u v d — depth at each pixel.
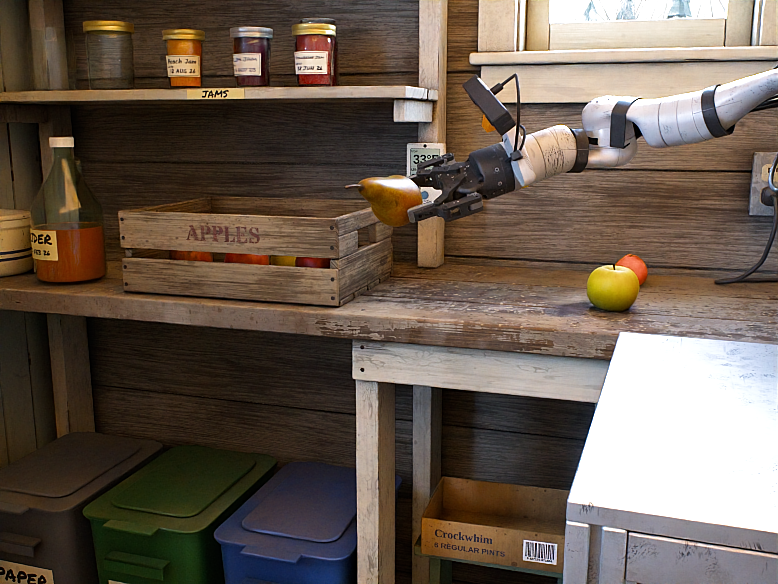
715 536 0.516
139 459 1.689
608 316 1.171
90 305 1.321
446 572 1.537
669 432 0.662
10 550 1.495
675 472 0.586
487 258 1.618
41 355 1.854
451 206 1.151
